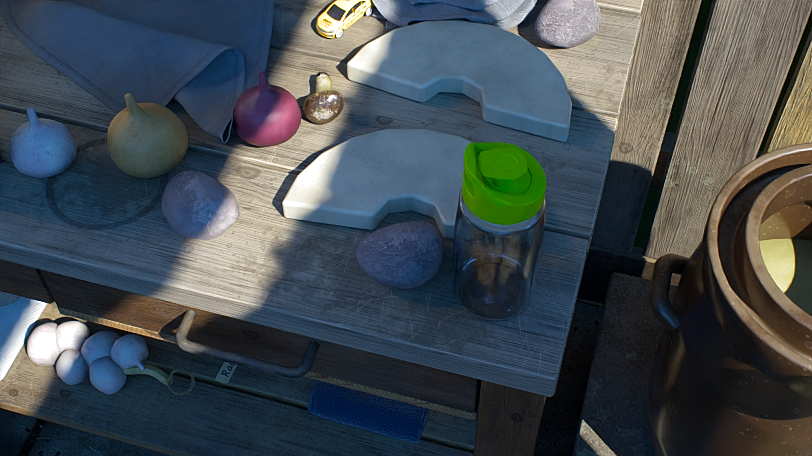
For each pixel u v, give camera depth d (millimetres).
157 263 922
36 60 1072
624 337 1505
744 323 1025
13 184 976
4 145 1005
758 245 1067
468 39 1049
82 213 955
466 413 1002
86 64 1061
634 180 1578
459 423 1444
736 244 1106
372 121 1018
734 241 1114
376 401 1432
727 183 1125
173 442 1431
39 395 1475
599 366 1478
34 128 944
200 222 904
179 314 1007
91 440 1697
